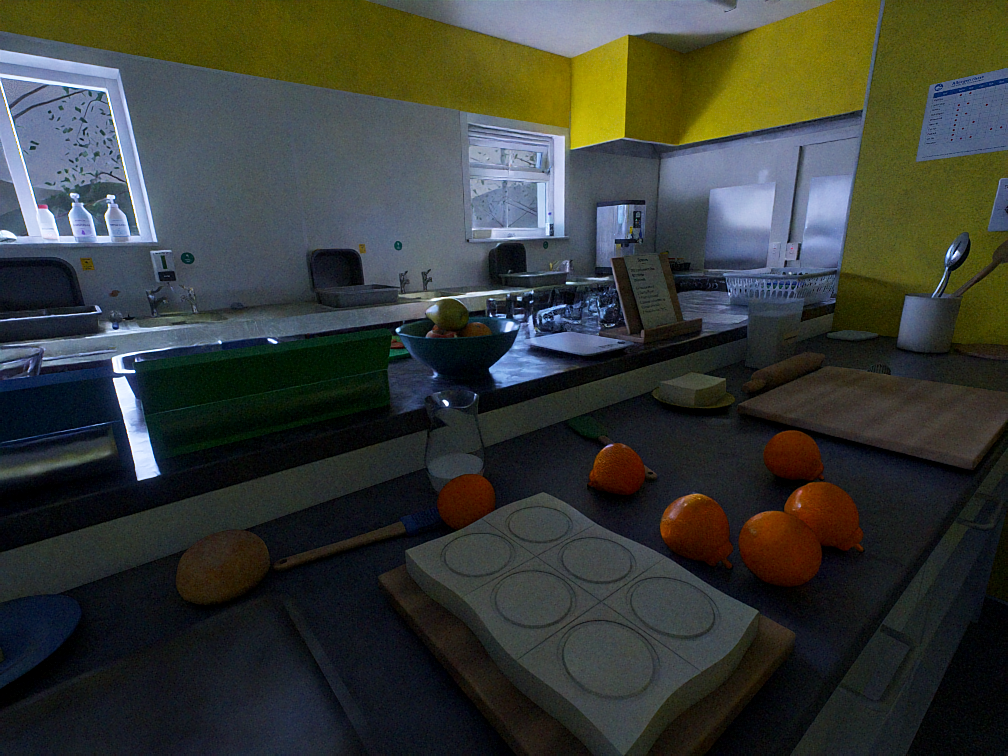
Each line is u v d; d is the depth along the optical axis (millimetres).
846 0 3297
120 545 575
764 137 4339
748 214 4555
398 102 3339
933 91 1504
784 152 4244
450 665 402
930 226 1563
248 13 2747
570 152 4371
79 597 536
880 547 576
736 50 3858
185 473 599
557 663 364
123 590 544
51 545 537
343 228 3272
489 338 884
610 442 860
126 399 888
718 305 1822
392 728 379
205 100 2696
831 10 3366
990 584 1618
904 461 785
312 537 627
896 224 1625
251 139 2859
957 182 1500
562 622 405
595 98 4061
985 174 1453
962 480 723
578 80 4159
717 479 743
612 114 3963
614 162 4738
